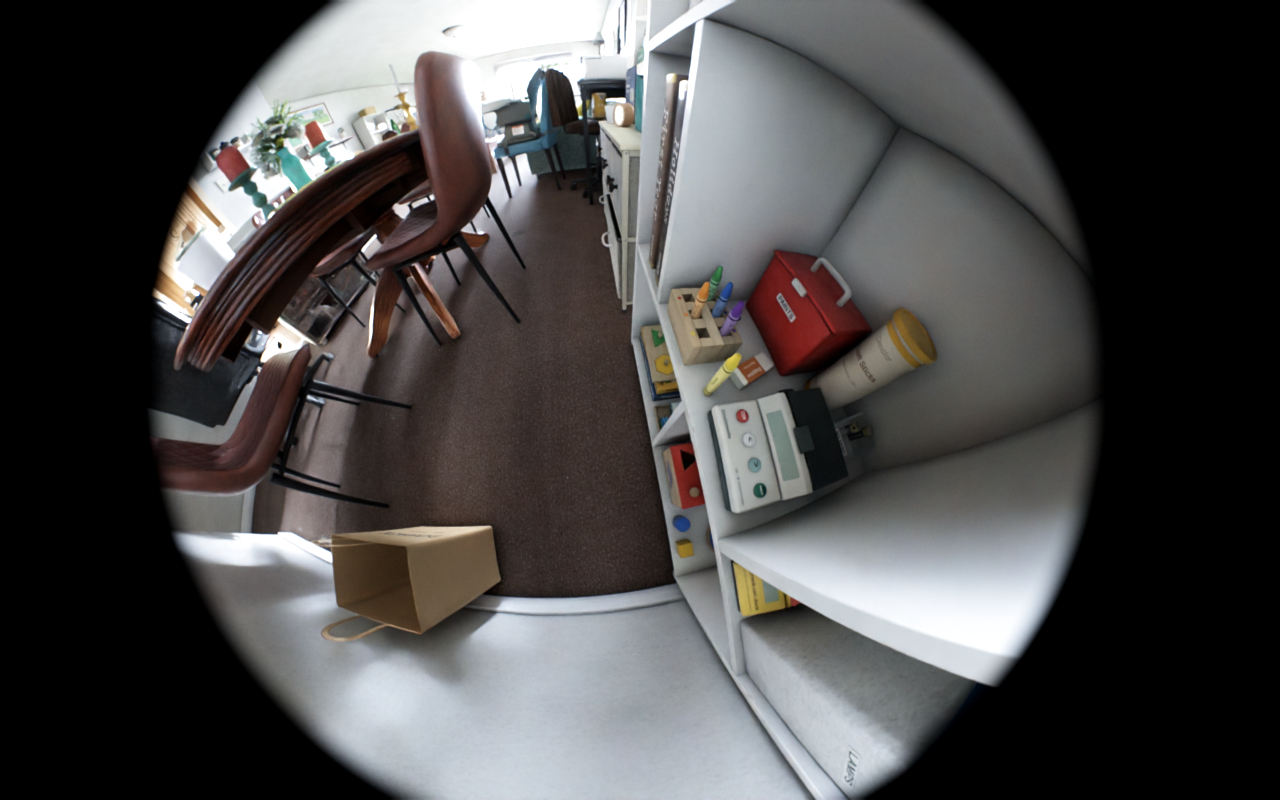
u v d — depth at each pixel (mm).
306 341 850
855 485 210
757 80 90
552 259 1091
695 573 465
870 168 140
